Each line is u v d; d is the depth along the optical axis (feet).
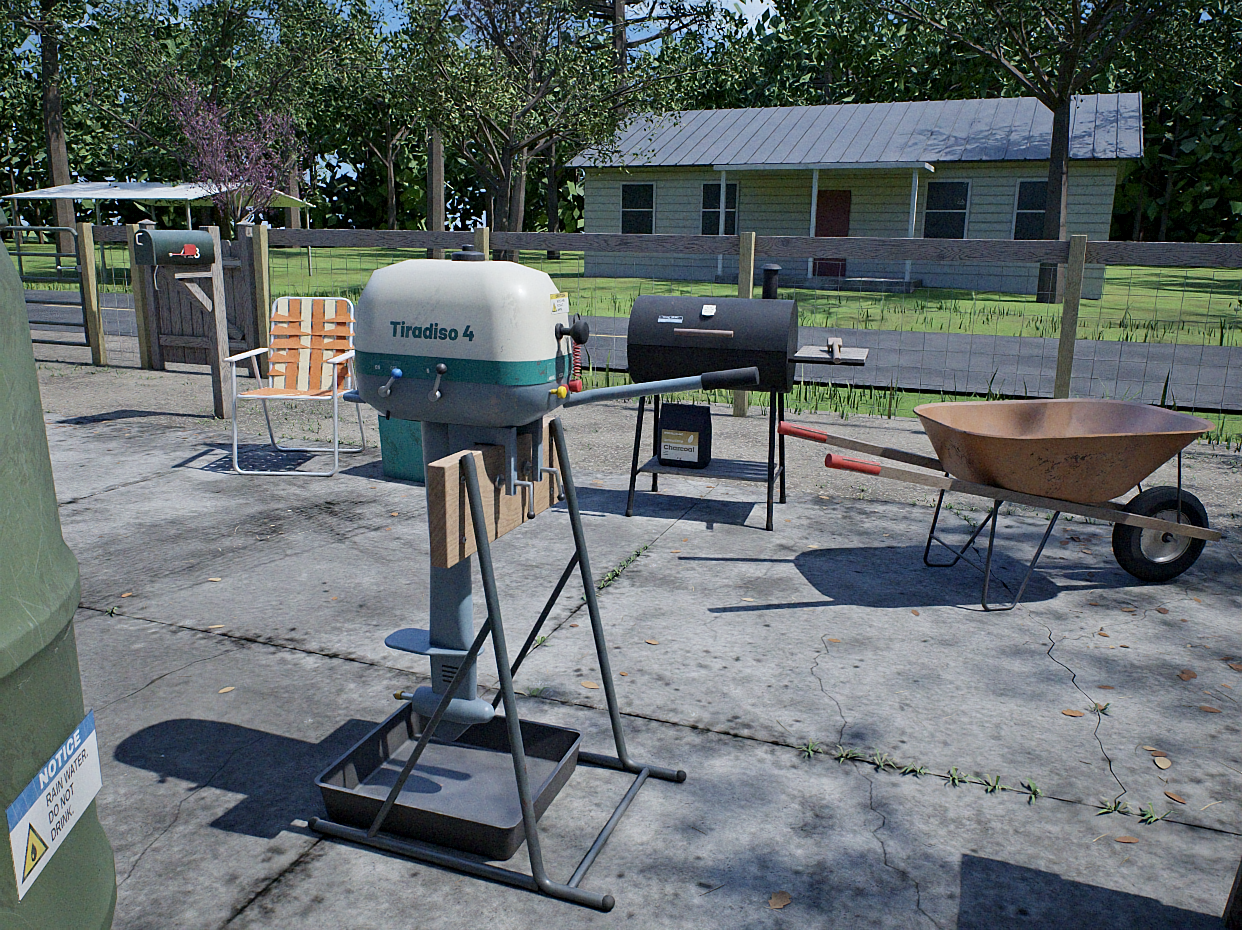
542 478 6.729
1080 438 10.446
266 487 15.900
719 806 7.179
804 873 6.435
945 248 20.801
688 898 6.172
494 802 7.153
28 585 2.302
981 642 10.210
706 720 8.457
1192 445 20.569
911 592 11.633
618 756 7.613
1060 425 12.504
